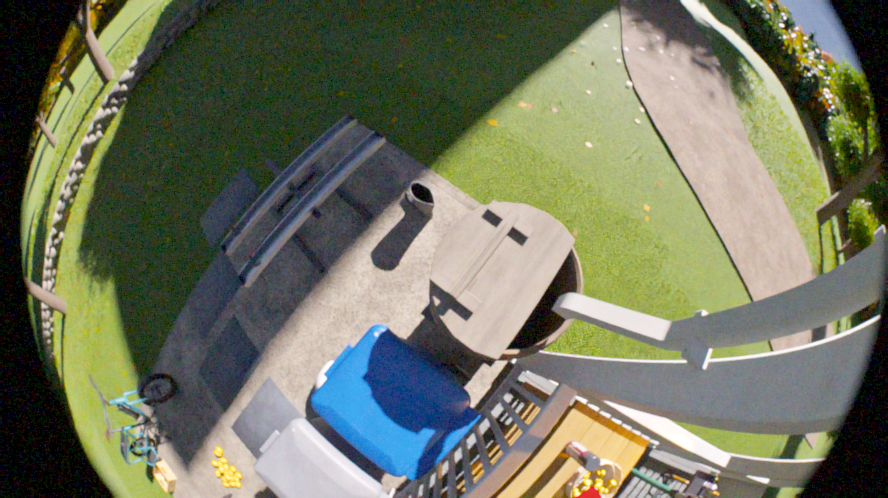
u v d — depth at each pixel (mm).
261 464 635
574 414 823
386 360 876
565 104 2638
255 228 1999
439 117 2486
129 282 1629
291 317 1729
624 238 2036
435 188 2171
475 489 666
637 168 2339
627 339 1707
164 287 1694
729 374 229
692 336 326
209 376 1433
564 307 630
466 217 844
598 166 2317
